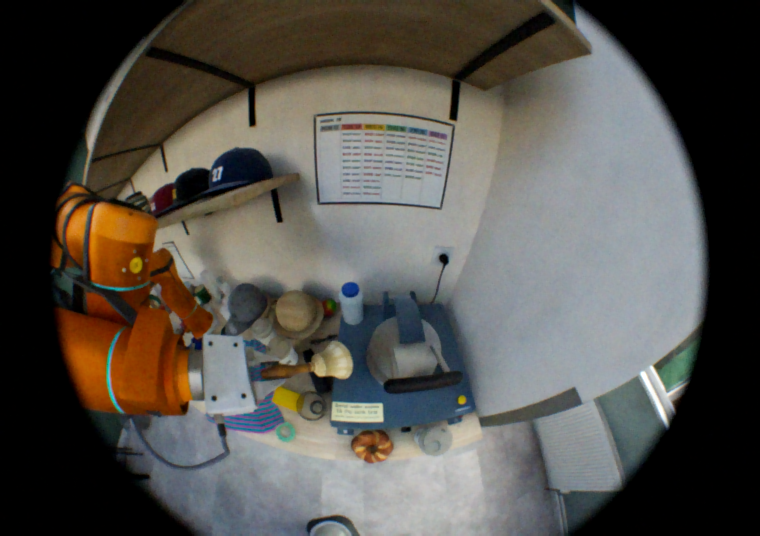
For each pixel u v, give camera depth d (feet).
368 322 1.727
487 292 1.515
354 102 0.902
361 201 1.483
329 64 0.606
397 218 1.629
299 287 2.195
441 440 0.729
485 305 1.530
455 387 1.128
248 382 0.396
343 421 0.890
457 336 2.063
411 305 1.348
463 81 0.698
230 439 1.510
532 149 0.707
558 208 0.627
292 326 1.547
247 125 0.847
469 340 1.750
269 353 1.252
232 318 1.490
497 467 1.360
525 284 0.991
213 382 0.286
